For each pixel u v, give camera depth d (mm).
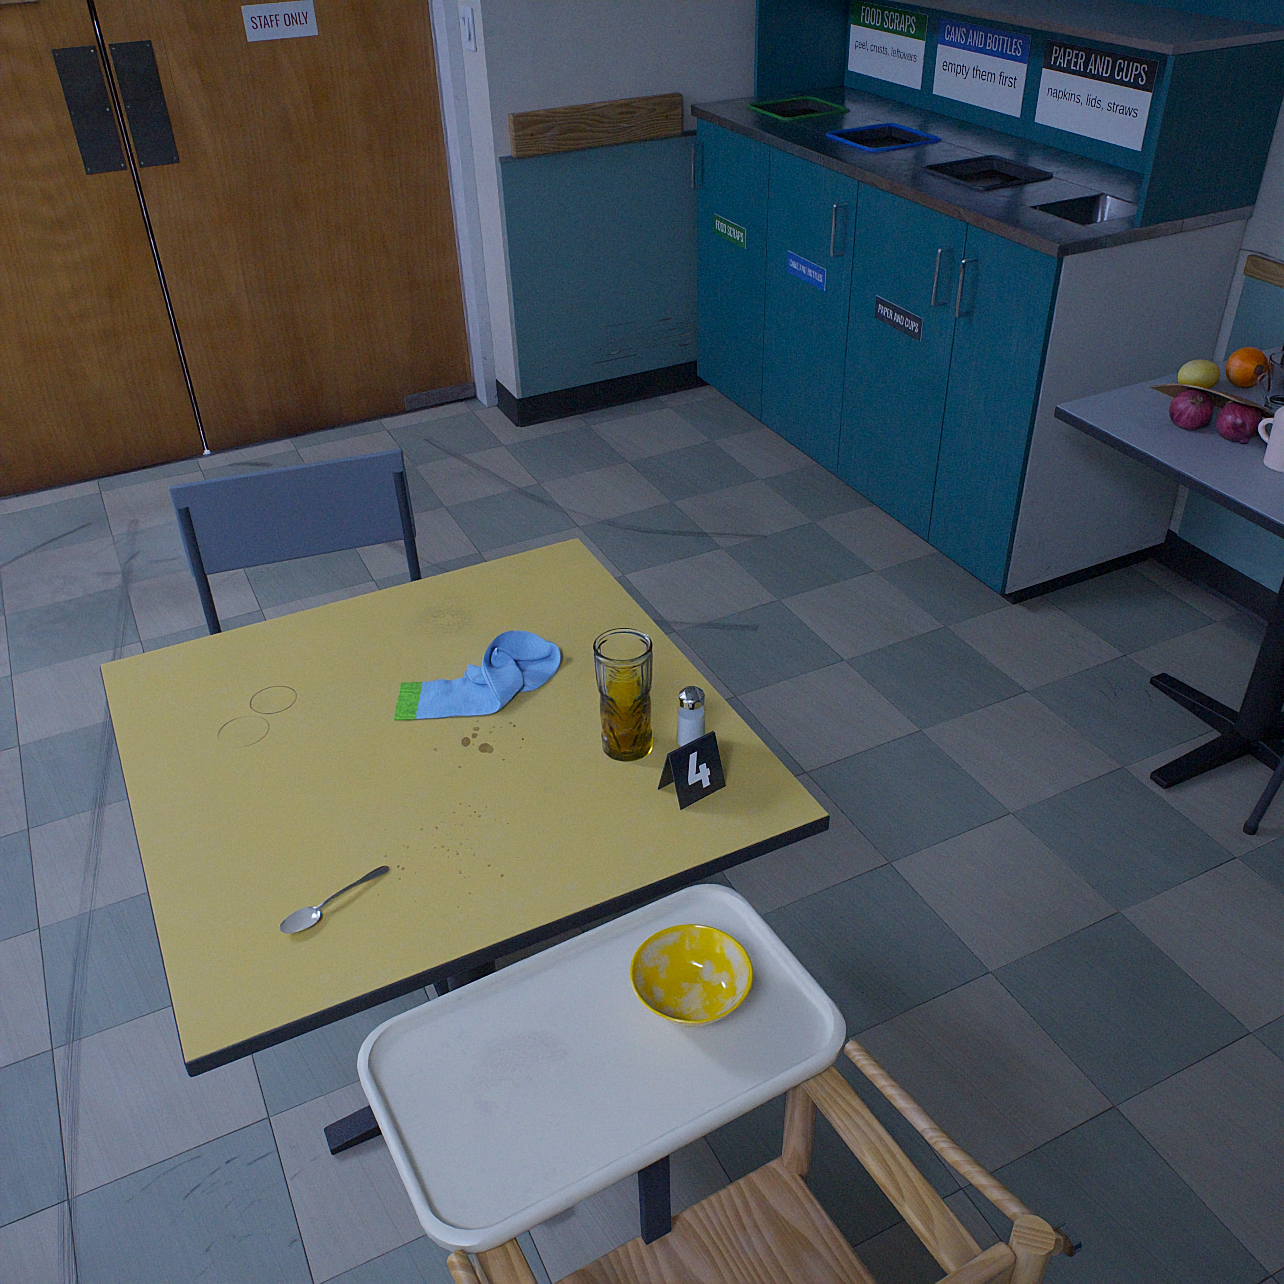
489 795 1483
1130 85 2924
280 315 3835
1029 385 2753
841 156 3177
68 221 3434
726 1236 1224
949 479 3116
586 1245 1781
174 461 3931
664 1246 1217
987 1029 2073
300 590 3276
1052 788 2564
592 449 3936
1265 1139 1894
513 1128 1109
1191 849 2409
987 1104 1955
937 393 3062
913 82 3616
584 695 1643
